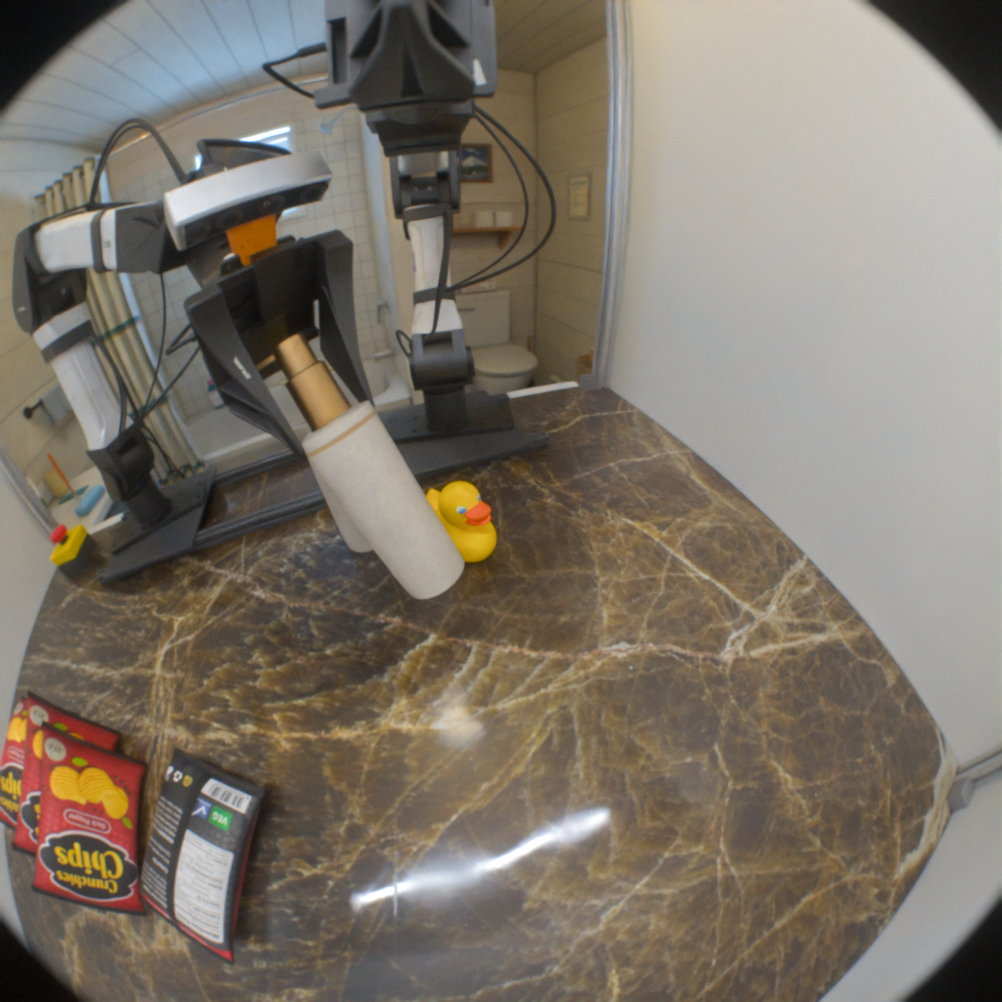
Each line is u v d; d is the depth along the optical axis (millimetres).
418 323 410
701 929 123
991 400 101
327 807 211
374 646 321
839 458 296
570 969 117
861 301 204
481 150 1455
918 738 167
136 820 147
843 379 262
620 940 131
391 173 331
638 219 438
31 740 102
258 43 391
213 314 134
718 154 256
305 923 135
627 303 553
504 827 207
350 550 407
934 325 137
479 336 2172
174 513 413
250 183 104
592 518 434
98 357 849
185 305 121
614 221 455
